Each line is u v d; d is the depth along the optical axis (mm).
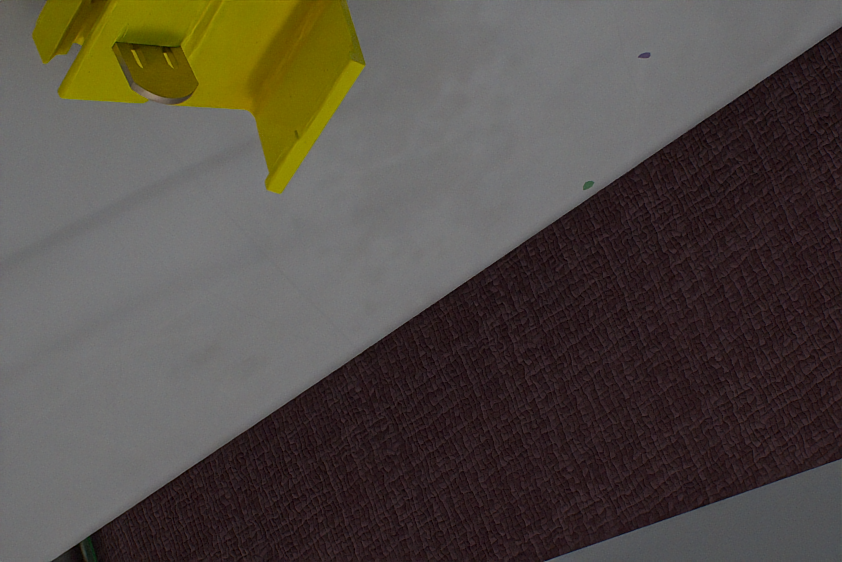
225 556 507
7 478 363
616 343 478
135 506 521
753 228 470
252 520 505
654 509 467
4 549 377
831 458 455
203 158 327
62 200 321
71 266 332
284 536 500
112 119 313
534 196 365
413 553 486
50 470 366
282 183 300
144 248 336
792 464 458
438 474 487
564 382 480
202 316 353
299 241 349
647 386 473
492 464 483
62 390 352
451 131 345
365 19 319
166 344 354
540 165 360
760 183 471
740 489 461
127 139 317
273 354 367
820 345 459
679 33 350
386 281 366
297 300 360
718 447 465
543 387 482
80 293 337
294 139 296
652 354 474
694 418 468
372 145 340
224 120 323
